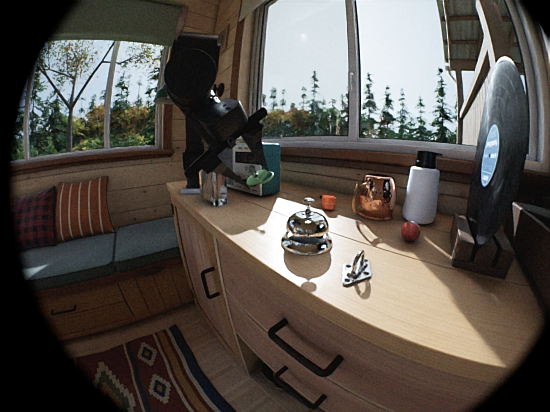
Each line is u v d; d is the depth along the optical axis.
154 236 0.863
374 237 0.305
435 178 0.324
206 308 0.676
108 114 0.883
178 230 0.707
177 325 0.739
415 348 0.101
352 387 0.165
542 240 0.105
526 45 0.205
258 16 0.956
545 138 0.224
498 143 0.161
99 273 0.498
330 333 0.183
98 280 0.487
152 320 0.714
